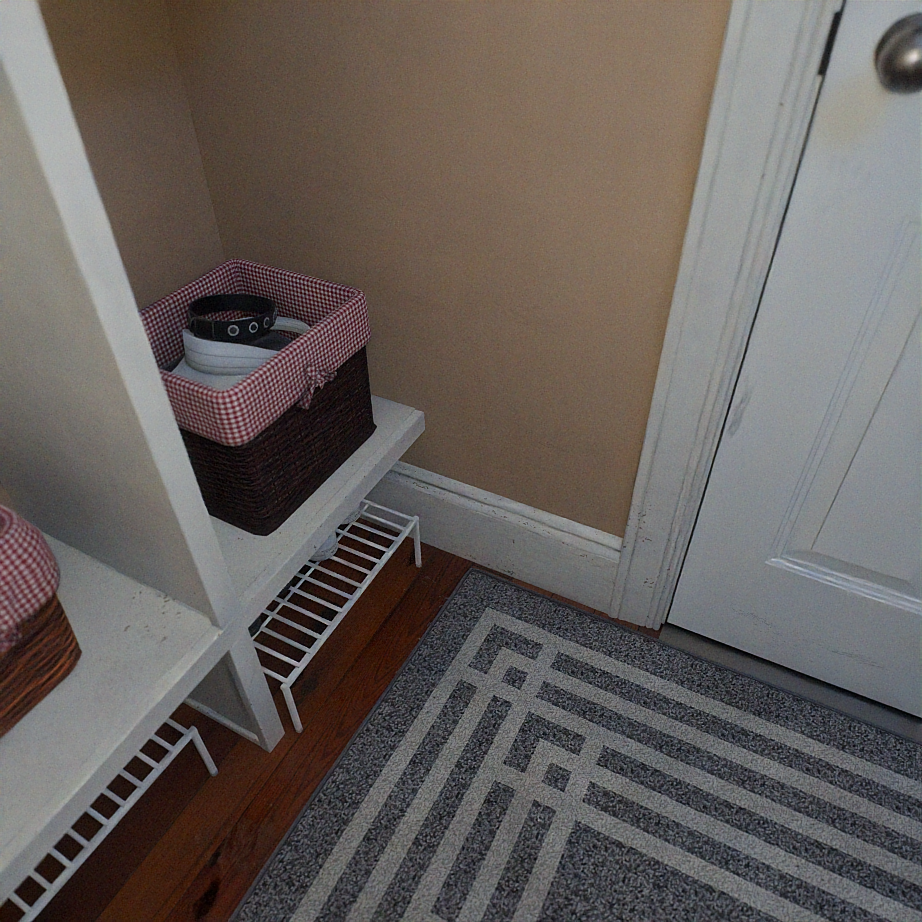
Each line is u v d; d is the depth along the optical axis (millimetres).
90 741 777
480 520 1302
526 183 890
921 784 1032
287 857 973
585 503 1174
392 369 1201
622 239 875
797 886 935
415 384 1196
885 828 987
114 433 728
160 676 838
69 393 723
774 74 684
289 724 1134
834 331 818
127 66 961
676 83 744
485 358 1091
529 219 918
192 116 1079
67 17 868
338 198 1042
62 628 805
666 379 939
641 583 1200
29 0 468
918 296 758
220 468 949
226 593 871
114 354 620
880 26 635
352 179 1010
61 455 825
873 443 876
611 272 908
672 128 772
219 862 977
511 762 1073
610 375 1002
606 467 1106
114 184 999
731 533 1065
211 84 1027
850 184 722
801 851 969
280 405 921
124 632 886
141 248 1073
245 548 991
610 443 1074
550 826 1000
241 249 1201
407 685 1175
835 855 963
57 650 807
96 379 680
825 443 914
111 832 1009
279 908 925
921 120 662
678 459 1013
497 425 1163
